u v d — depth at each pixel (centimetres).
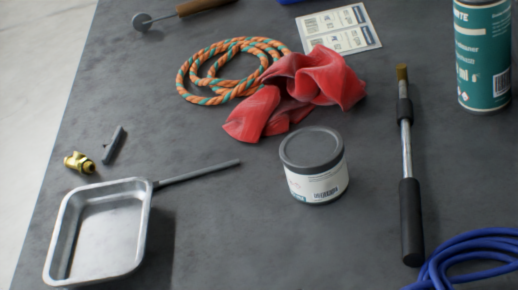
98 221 95.0
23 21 367.4
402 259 78.9
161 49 128.4
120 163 105.3
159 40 131.1
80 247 91.9
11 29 363.1
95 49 133.7
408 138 93.4
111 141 108.1
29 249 95.2
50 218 99.2
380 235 84.0
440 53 109.3
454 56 107.9
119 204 96.7
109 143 107.7
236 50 121.3
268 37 123.7
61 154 110.3
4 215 250.1
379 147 95.9
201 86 116.5
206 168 99.0
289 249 85.4
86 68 129.0
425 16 118.1
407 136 93.7
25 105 303.6
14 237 240.0
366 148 96.3
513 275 75.9
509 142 91.3
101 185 97.4
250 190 94.8
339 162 87.5
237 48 121.5
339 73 99.9
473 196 85.6
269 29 125.7
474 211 83.8
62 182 104.8
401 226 82.3
